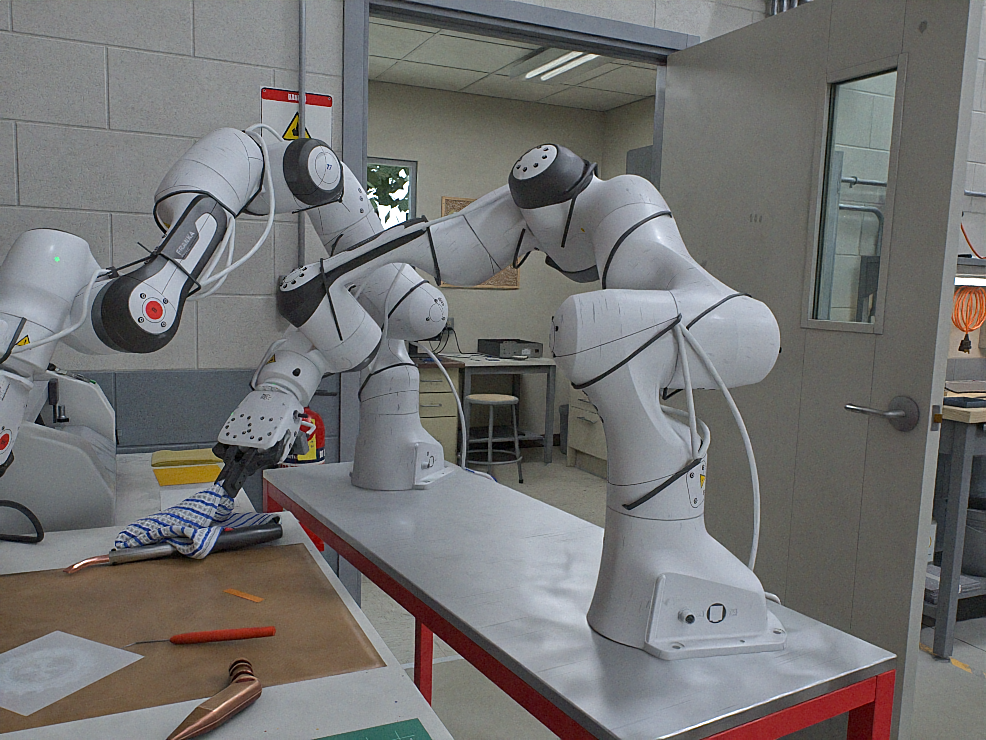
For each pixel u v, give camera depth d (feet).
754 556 3.313
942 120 5.976
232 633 2.734
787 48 7.291
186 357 7.187
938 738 7.796
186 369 7.199
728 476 8.102
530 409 20.730
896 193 6.331
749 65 7.718
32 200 6.559
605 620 3.009
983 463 11.919
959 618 10.710
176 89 6.894
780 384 7.454
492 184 19.549
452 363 17.147
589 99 19.224
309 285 3.899
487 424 20.276
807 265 7.127
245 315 7.351
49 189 6.598
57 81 6.531
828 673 2.771
